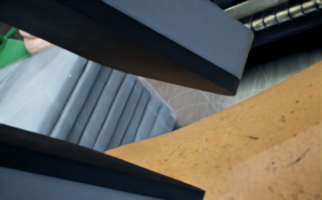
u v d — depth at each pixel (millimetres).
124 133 195
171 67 56
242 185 99
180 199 57
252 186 98
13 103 193
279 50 205
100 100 188
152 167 111
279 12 197
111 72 196
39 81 191
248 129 105
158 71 63
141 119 203
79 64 185
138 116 201
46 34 62
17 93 197
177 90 231
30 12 50
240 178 100
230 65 59
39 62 203
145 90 207
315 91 102
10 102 196
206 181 103
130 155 117
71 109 177
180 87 231
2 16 59
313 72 108
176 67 55
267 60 206
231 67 59
